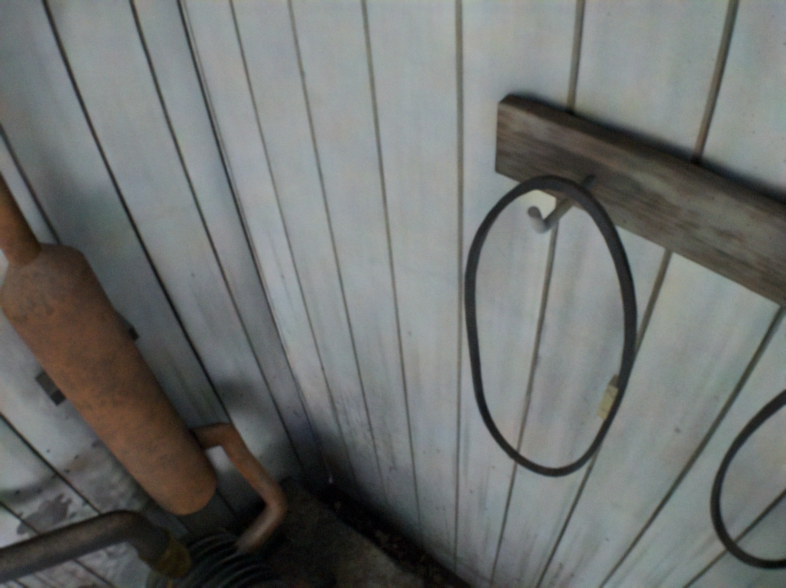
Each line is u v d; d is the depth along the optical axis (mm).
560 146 527
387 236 869
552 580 1284
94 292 771
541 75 536
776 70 388
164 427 973
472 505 1296
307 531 1574
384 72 666
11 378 883
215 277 1170
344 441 1613
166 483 1044
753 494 676
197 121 973
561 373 795
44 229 832
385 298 981
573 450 891
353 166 817
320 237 997
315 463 1838
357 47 668
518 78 555
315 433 1737
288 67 772
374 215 856
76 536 909
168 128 934
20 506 991
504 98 546
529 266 709
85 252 910
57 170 809
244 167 1022
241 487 1571
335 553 1530
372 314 1044
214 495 1488
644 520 881
